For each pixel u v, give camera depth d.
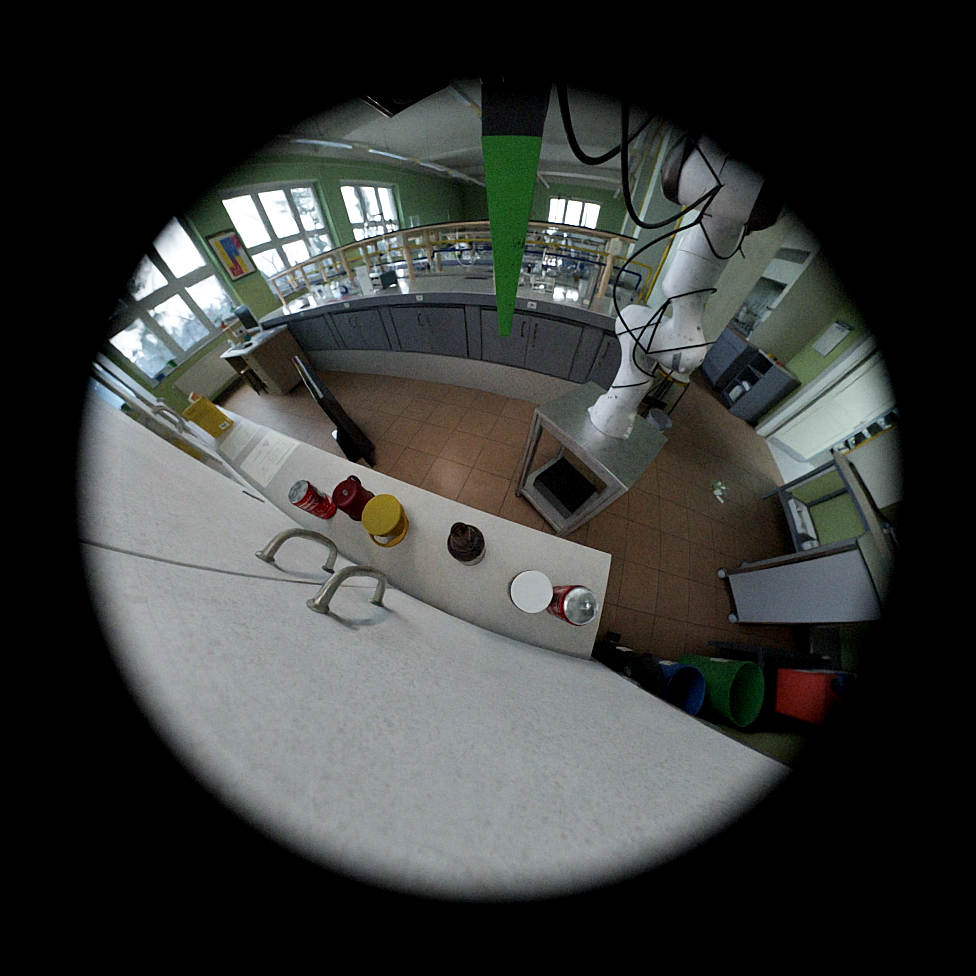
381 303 1.264
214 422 0.601
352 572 0.155
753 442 1.725
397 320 1.407
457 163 2.963
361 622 0.144
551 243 1.111
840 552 0.321
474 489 1.356
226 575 0.078
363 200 2.596
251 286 1.894
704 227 0.140
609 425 0.612
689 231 0.166
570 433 0.636
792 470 1.532
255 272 1.809
